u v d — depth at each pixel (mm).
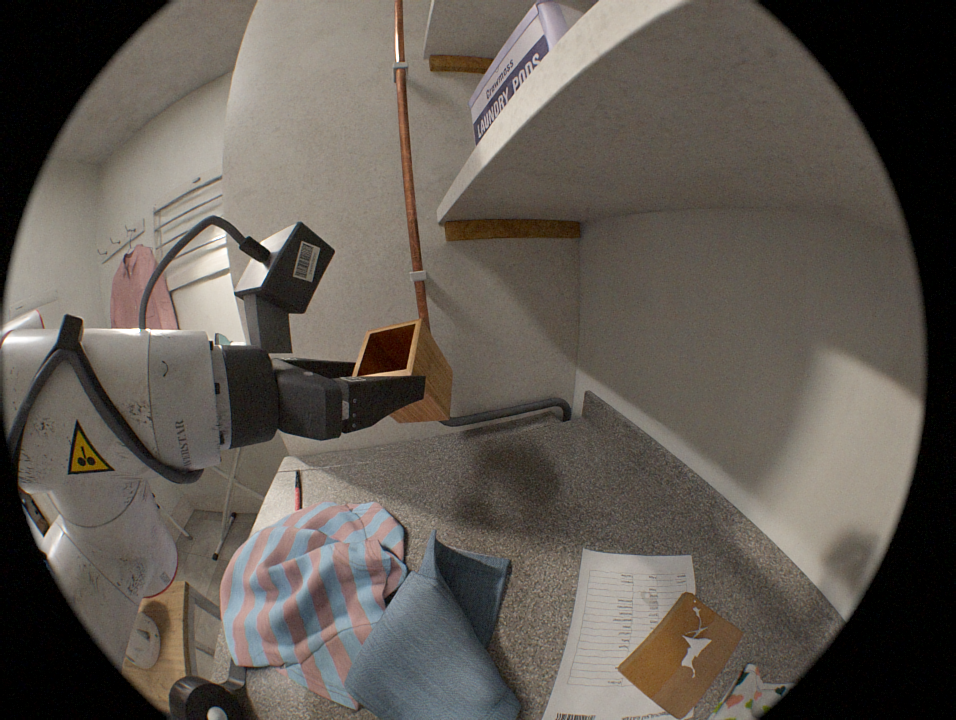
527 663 137
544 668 129
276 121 251
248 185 281
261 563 200
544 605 194
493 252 412
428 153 334
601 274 399
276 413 128
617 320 384
